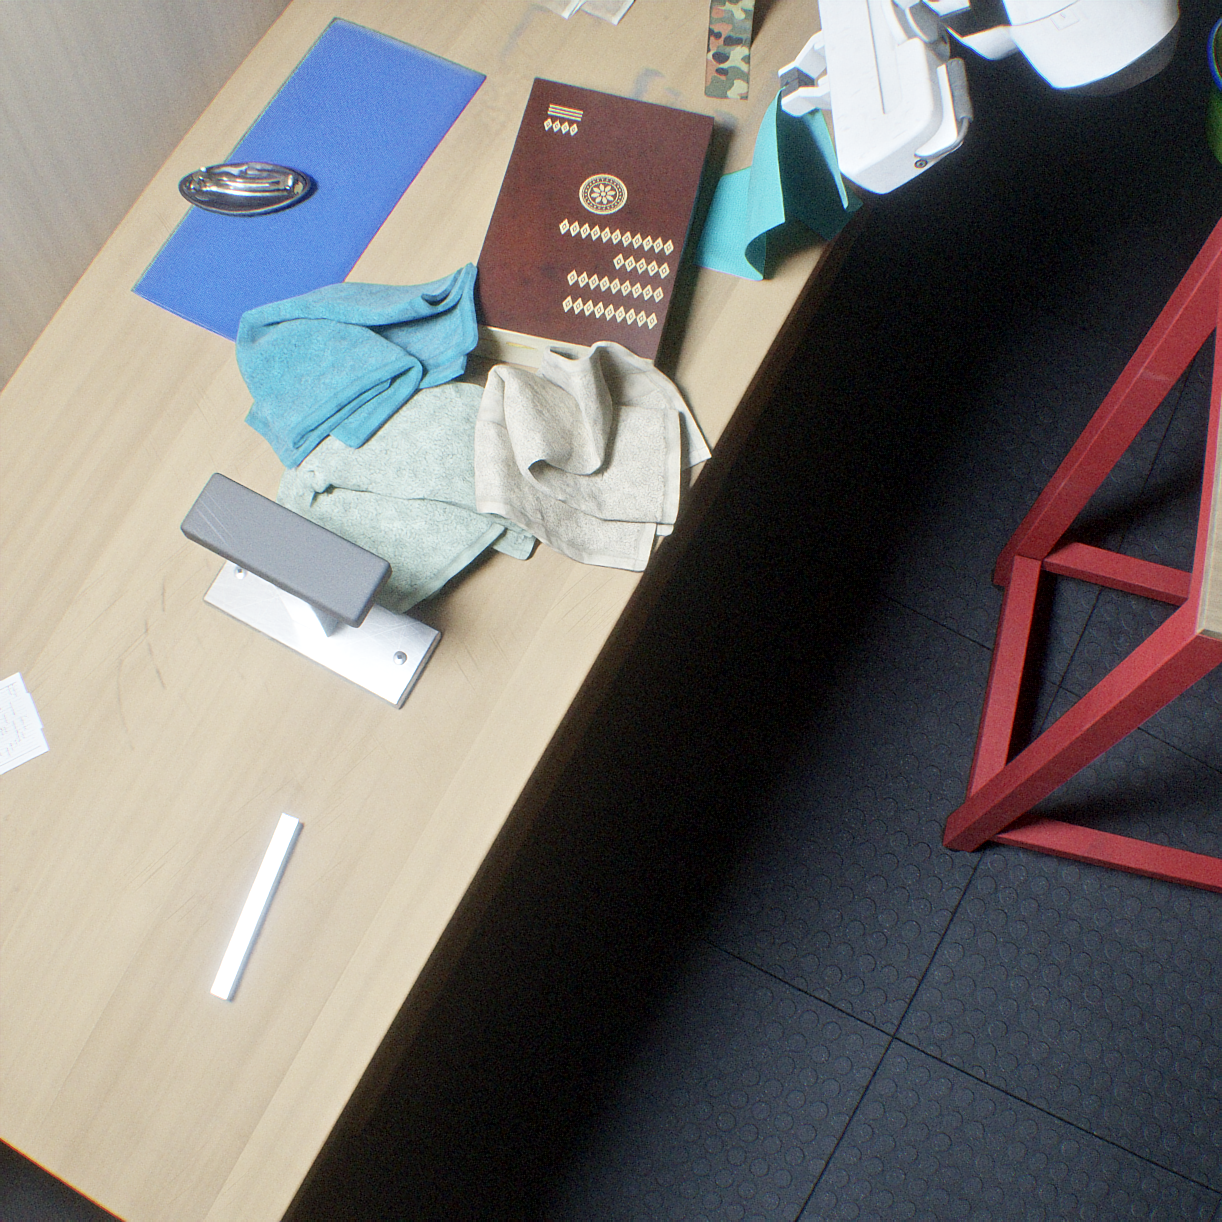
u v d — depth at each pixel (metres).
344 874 1.062
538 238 1.144
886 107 0.919
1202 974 1.918
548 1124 1.873
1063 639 2.049
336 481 1.069
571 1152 1.863
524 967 1.929
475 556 1.094
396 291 1.134
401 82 1.242
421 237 1.202
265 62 1.254
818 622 2.056
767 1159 1.859
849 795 1.990
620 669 1.859
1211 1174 1.841
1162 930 1.936
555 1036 1.904
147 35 1.101
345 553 0.966
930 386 2.153
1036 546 1.899
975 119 2.286
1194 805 1.983
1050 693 2.028
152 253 1.201
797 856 1.968
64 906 1.054
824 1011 1.912
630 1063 1.895
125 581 1.122
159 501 1.140
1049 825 1.839
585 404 1.080
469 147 1.227
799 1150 1.862
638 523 1.125
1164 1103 1.871
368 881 1.061
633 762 2.003
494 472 1.066
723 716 2.020
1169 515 2.100
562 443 1.088
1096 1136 1.863
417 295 1.121
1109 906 1.946
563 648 1.108
